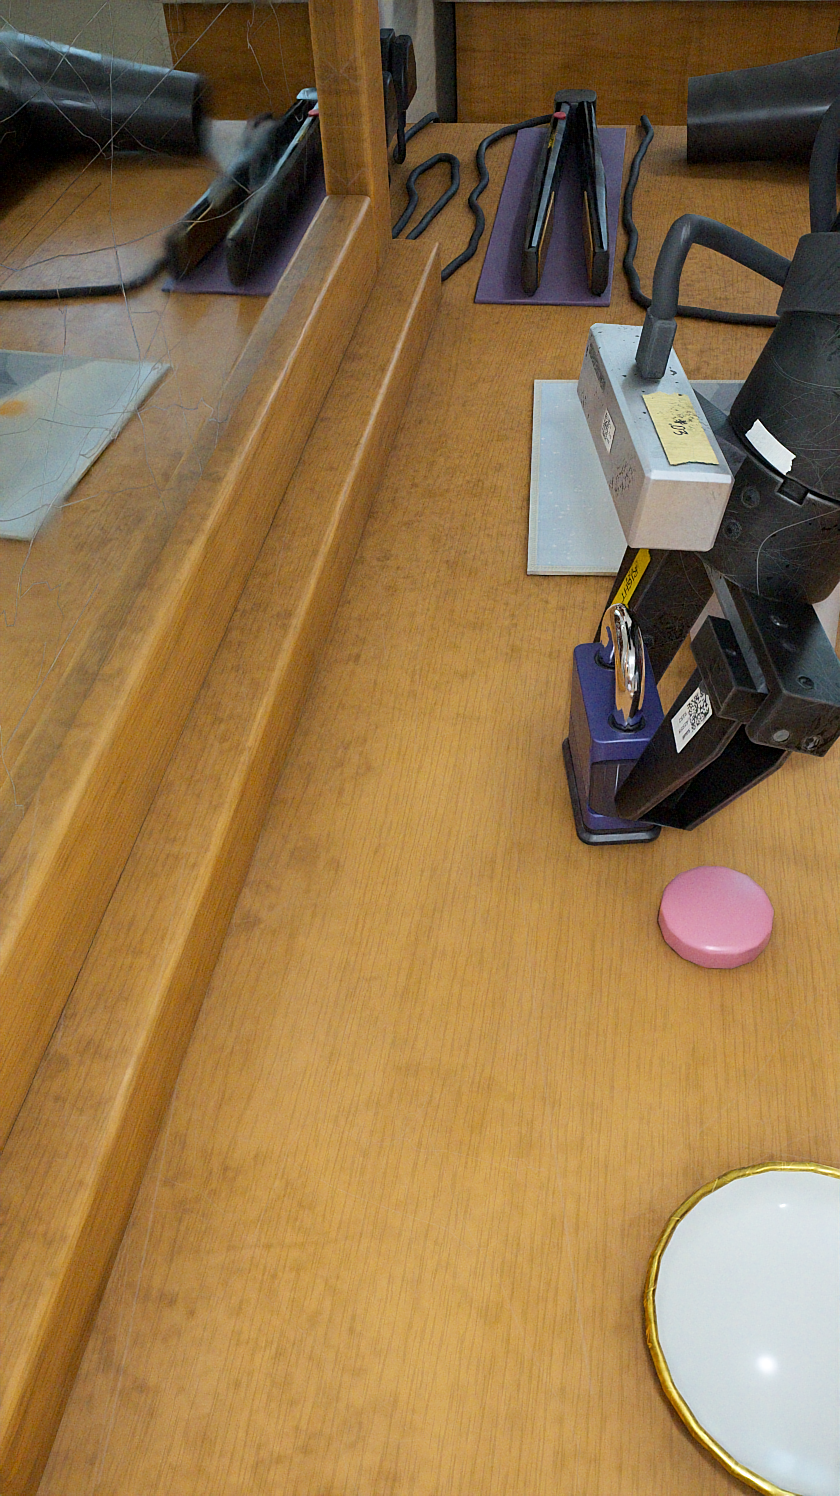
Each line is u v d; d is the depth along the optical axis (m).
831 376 0.341
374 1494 0.318
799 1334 0.336
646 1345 0.340
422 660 0.545
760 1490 0.297
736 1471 0.299
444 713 0.521
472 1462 0.322
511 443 0.665
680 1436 0.324
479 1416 0.330
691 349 0.728
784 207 0.862
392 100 0.823
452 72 1.363
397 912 0.449
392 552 0.602
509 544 0.602
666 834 0.468
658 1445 0.323
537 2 1.210
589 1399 0.331
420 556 0.598
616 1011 0.415
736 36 1.201
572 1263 0.357
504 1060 0.404
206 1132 0.391
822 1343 0.334
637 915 0.443
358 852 0.469
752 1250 0.350
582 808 0.463
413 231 0.849
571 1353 0.340
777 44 1.200
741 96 0.873
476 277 0.808
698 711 0.396
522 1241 0.362
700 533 0.345
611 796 0.445
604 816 0.454
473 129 0.996
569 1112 0.390
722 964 0.420
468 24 1.234
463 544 0.604
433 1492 0.318
